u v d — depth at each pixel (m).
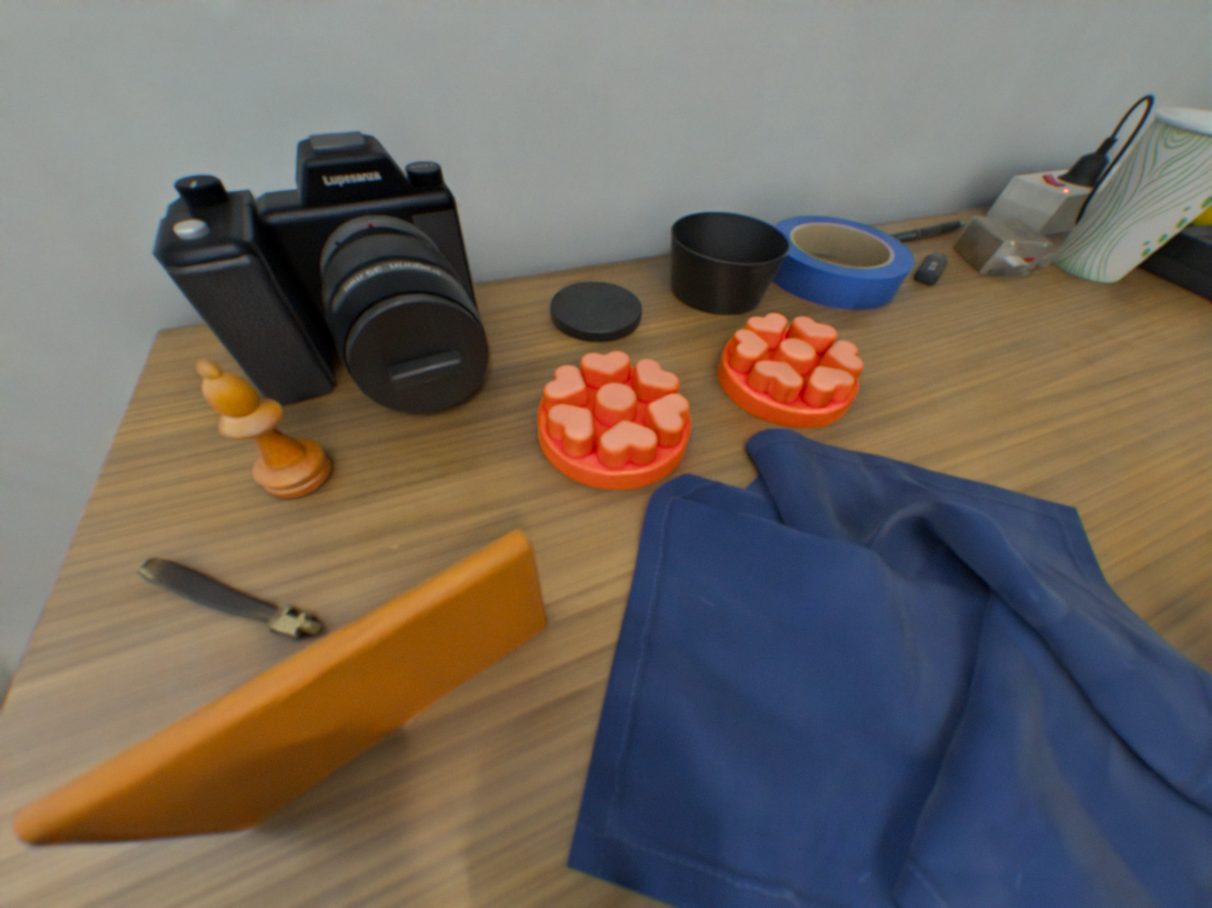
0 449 0.302
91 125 0.211
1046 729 0.140
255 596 0.169
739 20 0.279
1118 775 0.138
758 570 0.170
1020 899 0.115
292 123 0.236
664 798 0.134
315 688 0.096
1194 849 0.131
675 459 0.213
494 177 0.292
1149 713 0.136
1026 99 0.412
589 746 0.143
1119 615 0.164
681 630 0.167
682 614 0.171
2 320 0.252
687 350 0.285
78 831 0.080
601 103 0.284
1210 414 0.269
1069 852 0.120
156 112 0.215
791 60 0.308
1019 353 0.302
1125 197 0.341
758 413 0.245
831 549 0.158
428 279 0.185
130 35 0.196
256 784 0.110
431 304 0.178
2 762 0.133
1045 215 0.421
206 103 0.219
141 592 0.167
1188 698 0.137
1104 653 0.140
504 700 0.150
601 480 0.205
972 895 0.116
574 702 0.151
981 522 0.154
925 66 0.349
